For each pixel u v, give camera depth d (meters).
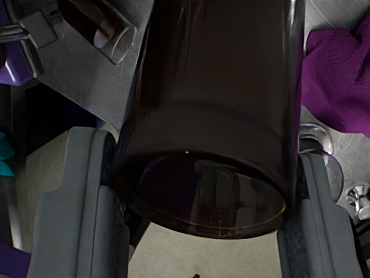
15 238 0.753
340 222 0.081
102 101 0.443
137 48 0.380
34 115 1.227
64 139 0.744
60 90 0.431
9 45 0.230
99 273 0.058
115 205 0.077
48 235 0.056
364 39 0.316
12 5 0.220
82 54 0.388
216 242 1.843
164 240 1.869
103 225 0.062
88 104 0.448
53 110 1.053
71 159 0.064
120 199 0.085
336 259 0.076
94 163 0.065
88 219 0.061
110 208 0.065
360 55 0.329
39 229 0.056
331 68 0.376
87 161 0.064
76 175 0.063
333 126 0.435
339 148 0.479
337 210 0.082
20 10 0.230
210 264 2.040
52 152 0.717
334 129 0.448
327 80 0.390
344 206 0.579
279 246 0.101
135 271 2.193
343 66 0.350
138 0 0.335
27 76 0.260
